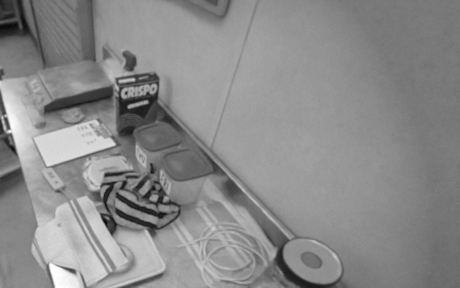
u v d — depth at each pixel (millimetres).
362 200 538
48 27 2678
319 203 625
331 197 595
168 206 807
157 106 1161
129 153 1074
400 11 409
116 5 1275
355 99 497
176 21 903
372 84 467
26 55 3949
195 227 840
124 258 745
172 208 820
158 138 913
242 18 664
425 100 413
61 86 1299
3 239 1958
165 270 757
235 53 715
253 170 785
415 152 442
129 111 1069
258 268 750
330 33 502
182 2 848
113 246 771
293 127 628
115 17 1324
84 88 1278
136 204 802
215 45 775
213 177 942
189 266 760
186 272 750
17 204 2162
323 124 563
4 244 1931
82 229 809
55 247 800
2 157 2212
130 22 1199
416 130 433
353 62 483
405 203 475
